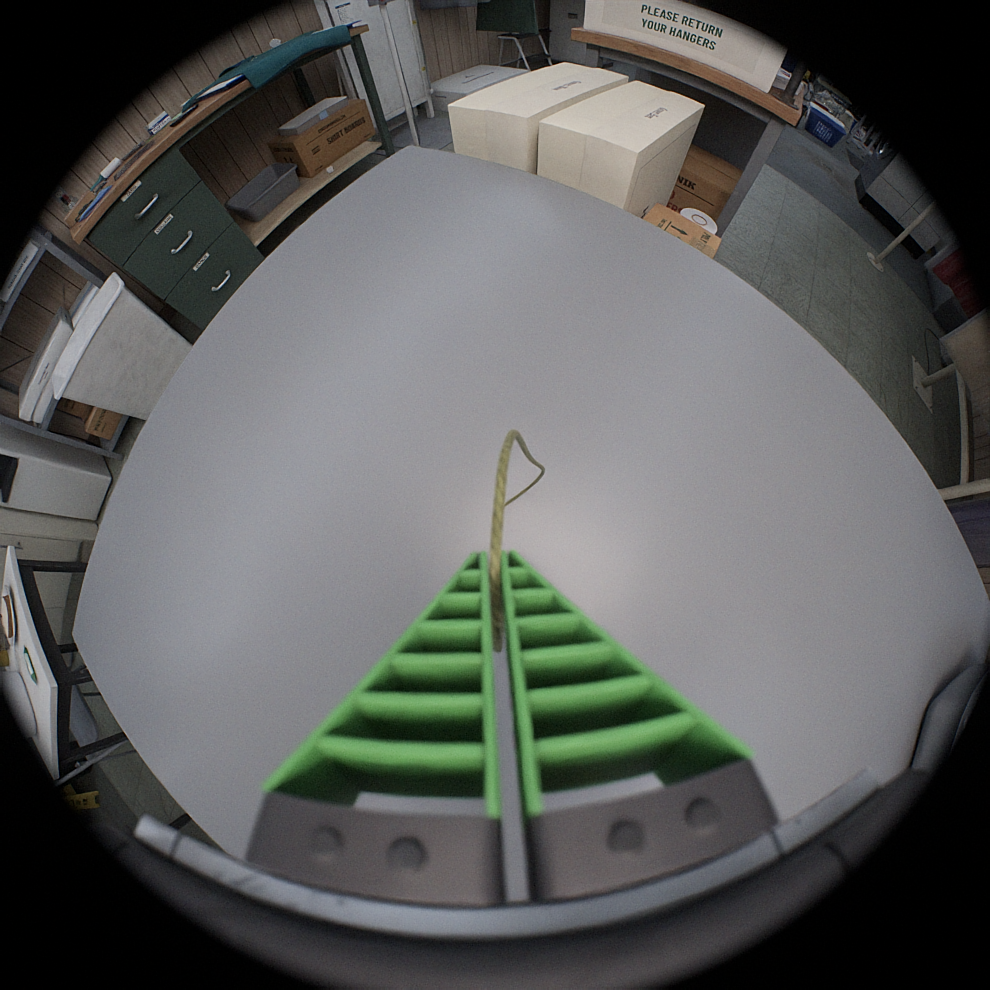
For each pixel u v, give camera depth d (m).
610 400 0.366
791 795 0.256
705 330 0.376
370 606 0.343
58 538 0.864
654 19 0.260
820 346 0.365
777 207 1.289
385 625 0.339
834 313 1.141
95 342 0.660
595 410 0.365
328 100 0.987
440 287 0.405
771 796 0.261
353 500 0.363
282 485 0.372
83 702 0.589
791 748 0.274
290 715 0.324
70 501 0.967
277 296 0.426
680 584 0.328
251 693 0.330
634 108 0.372
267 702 0.328
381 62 0.964
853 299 1.155
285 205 1.183
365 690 0.052
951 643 0.249
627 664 0.056
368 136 1.245
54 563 0.583
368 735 0.053
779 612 0.312
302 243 0.446
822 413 0.348
